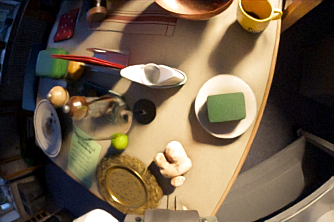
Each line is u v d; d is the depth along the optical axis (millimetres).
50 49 505
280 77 938
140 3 433
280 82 941
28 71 604
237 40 362
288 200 681
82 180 568
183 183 436
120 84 473
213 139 402
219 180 404
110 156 494
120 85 474
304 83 810
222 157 398
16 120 1581
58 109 581
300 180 656
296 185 665
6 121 1410
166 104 434
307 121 883
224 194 401
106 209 1526
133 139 473
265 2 260
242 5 313
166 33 416
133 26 445
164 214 117
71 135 564
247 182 858
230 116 344
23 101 616
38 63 531
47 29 1618
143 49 442
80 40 519
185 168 397
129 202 500
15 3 994
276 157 805
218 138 398
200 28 389
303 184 648
